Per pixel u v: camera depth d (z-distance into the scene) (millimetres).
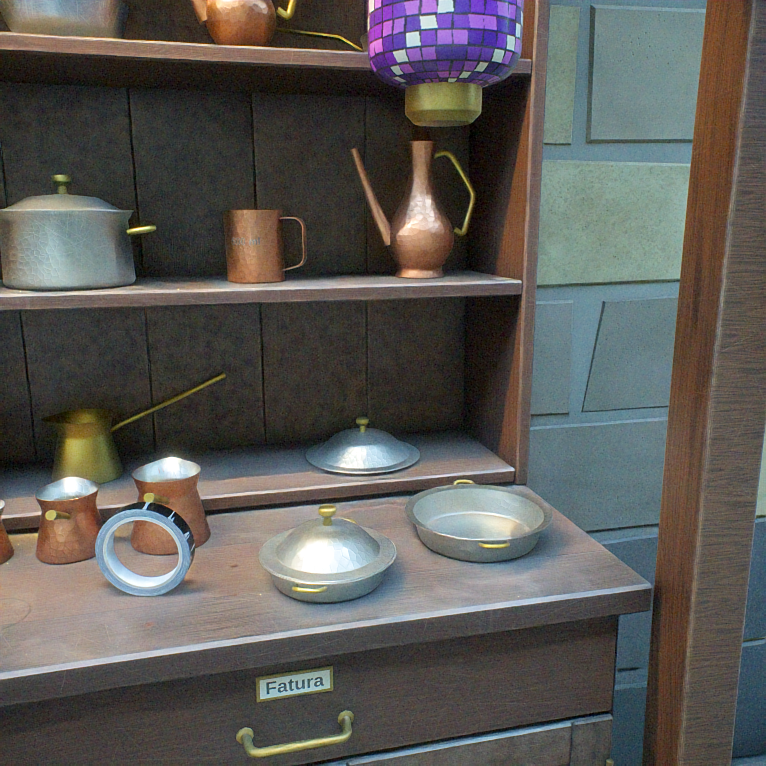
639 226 1406
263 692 812
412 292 1077
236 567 922
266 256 1081
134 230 1032
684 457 826
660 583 884
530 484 1468
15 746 760
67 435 1105
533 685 898
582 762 939
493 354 1238
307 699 829
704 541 815
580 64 1317
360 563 844
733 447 798
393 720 862
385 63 642
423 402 1366
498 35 619
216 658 764
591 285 1414
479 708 887
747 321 768
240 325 1257
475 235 1284
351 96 1221
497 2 612
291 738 835
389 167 1260
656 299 1448
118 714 779
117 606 834
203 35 1150
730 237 743
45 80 1083
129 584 851
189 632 781
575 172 1353
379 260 1290
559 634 892
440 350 1352
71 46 910
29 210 951
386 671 846
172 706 792
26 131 1121
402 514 1079
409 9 611
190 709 798
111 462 1135
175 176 1183
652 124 1368
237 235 1073
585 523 1518
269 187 1220
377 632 803
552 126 1325
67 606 836
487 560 925
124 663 742
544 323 1403
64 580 895
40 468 1193
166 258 1206
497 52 624
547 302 1397
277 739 831
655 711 912
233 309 1248
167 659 752
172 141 1171
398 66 635
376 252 1285
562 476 1482
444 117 658
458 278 1154
